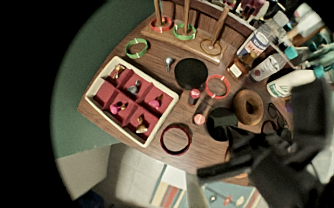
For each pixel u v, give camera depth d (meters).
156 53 0.200
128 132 0.159
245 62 0.178
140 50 0.190
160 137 0.187
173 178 0.843
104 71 0.145
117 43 0.174
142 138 0.177
